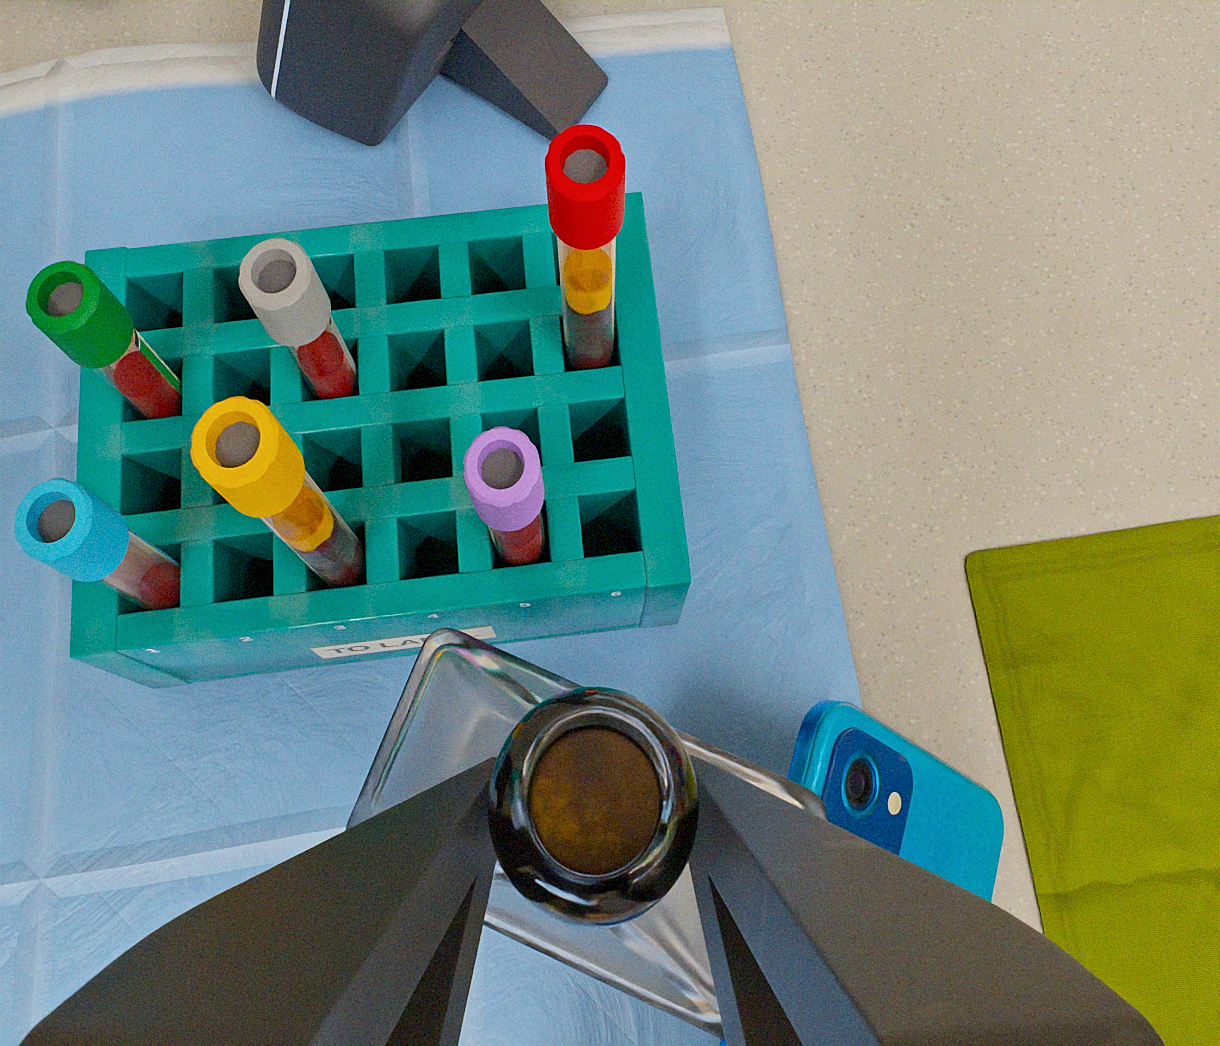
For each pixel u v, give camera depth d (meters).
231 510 0.242
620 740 0.113
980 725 0.277
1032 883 0.266
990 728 0.277
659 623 0.277
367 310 0.257
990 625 0.284
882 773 0.235
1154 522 0.293
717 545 0.288
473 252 0.267
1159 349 0.308
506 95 0.314
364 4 0.254
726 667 0.279
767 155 0.325
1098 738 0.276
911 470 0.297
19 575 0.284
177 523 0.241
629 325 0.256
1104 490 0.295
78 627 0.234
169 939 0.082
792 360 0.303
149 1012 0.071
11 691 0.275
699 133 0.324
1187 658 0.282
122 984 0.075
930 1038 0.069
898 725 0.277
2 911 0.260
